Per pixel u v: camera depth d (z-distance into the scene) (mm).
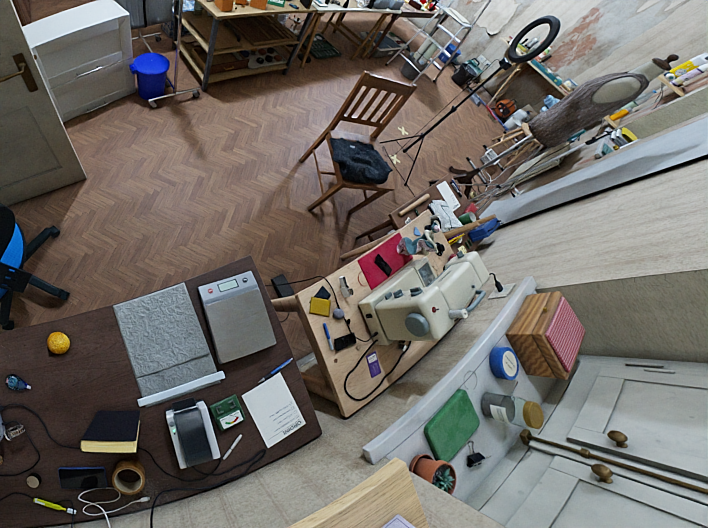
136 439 512
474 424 332
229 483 526
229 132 2028
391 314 592
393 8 1801
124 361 732
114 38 1720
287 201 1731
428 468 295
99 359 737
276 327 748
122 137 2049
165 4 2022
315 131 2009
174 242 1648
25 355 742
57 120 1303
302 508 343
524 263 612
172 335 763
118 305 816
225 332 723
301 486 409
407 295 570
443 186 1253
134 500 512
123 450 456
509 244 821
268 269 1526
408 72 2326
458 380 408
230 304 763
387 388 600
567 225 555
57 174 1707
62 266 1605
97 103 2163
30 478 530
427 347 625
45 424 634
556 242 541
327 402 727
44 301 1503
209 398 662
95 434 497
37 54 1533
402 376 606
